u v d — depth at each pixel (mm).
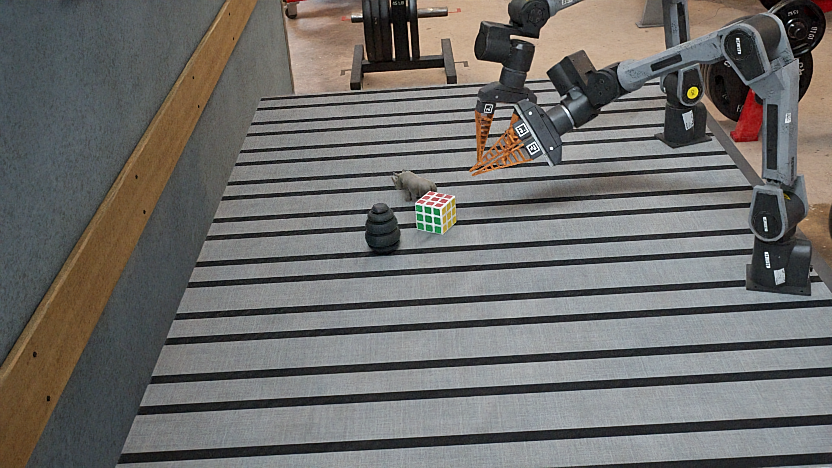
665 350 1424
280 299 1625
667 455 1224
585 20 5948
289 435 1308
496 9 6310
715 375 1363
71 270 1542
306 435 1305
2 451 1257
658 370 1382
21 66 1446
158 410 1376
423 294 1609
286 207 1939
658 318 1499
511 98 1918
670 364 1393
